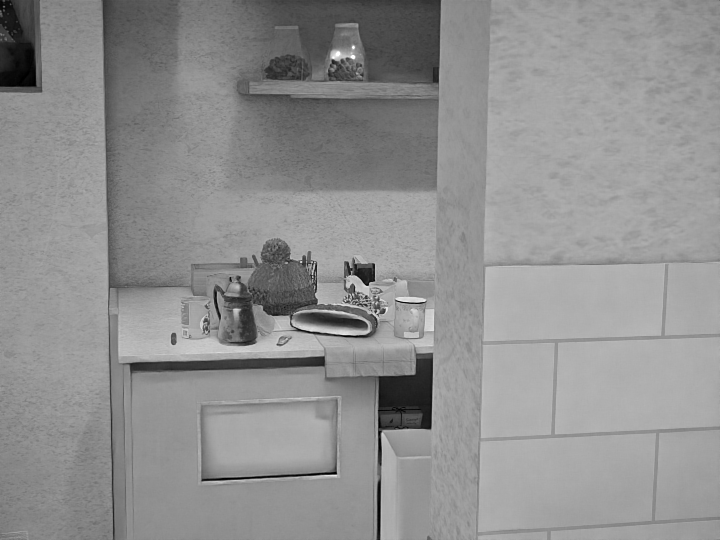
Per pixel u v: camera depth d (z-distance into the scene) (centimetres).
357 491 314.6
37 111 342.1
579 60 76.5
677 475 82.1
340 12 390.3
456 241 83.5
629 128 77.9
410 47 396.6
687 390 81.2
